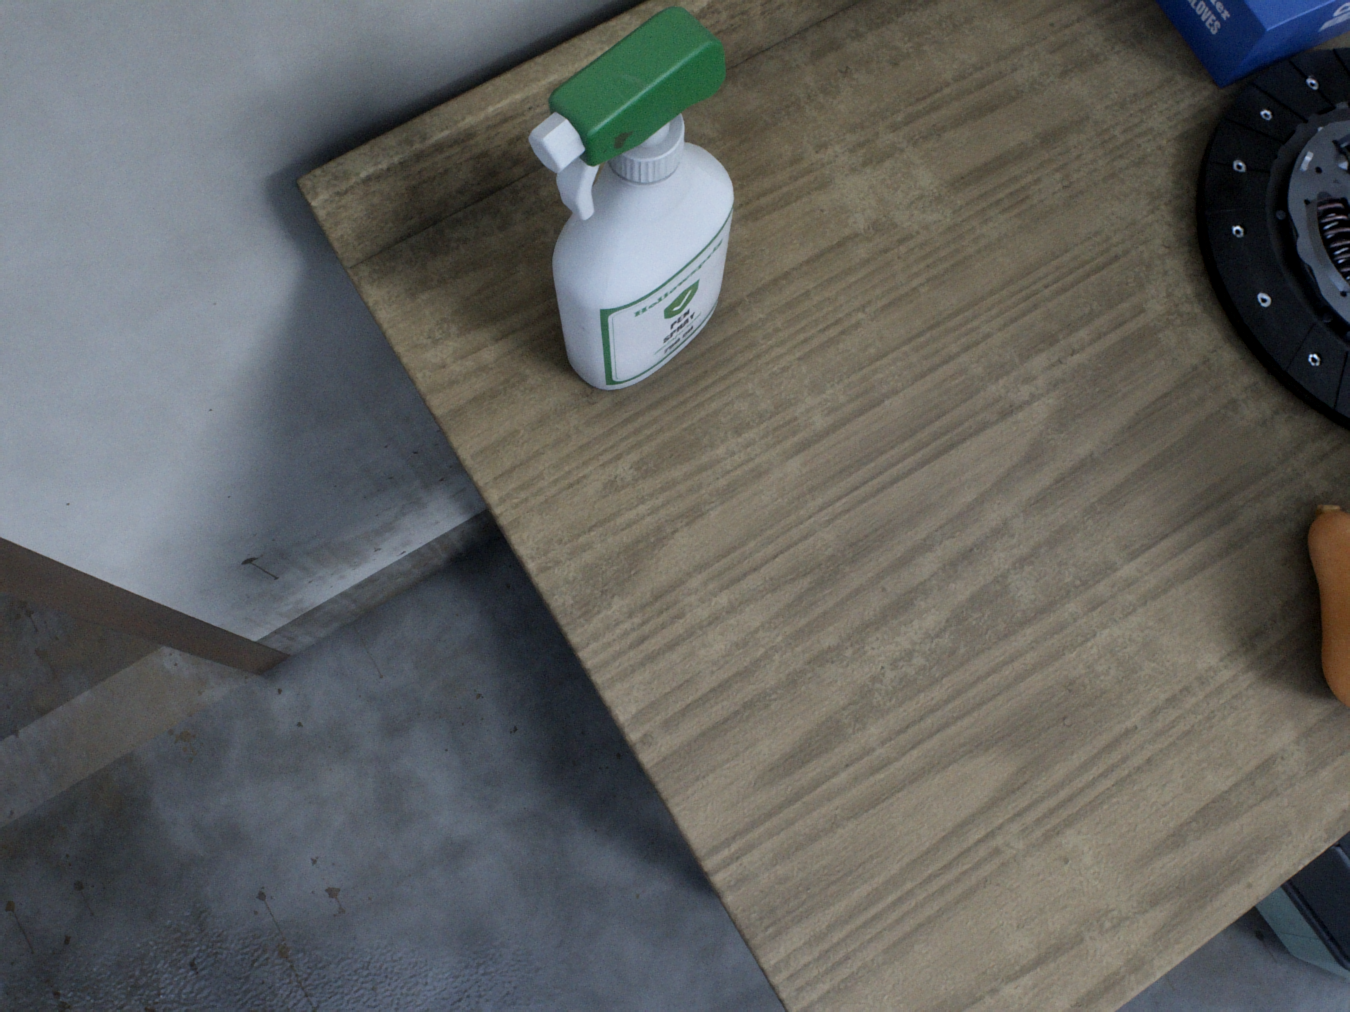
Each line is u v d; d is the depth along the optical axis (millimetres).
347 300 790
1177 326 689
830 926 598
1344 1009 1420
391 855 1437
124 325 673
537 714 1485
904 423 668
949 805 615
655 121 454
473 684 1492
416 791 1457
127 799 1444
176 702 1476
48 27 459
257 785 1453
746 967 1417
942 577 646
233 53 534
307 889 1424
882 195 705
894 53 730
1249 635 643
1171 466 666
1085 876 608
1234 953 1435
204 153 584
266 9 522
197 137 570
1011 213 704
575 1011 1398
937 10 739
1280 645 642
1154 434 671
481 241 689
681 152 491
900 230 699
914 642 636
